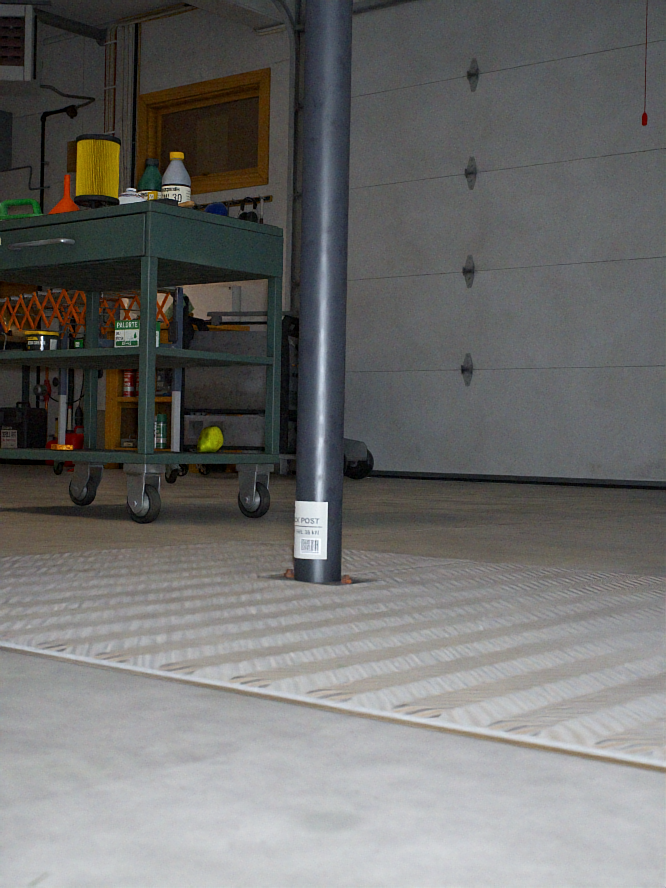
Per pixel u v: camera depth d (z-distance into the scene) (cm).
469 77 725.1
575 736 97.9
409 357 748.7
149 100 888.6
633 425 662.5
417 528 336.4
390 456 756.2
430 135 741.1
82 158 353.4
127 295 631.2
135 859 70.0
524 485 687.7
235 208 841.0
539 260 696.7
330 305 199.7
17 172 978.7
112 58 913.3
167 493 508.2
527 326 701.0
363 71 771.2
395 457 754.0
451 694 112.5
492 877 68.3
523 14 704.5
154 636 141.5
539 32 698.3
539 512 425.3
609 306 671.3
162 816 78.0
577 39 684.2
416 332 745.8
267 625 151.5
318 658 129.5
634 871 69.7
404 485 650.9
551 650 137.5
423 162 743.9
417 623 155.7
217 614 159.9
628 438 664.1
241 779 86.7
